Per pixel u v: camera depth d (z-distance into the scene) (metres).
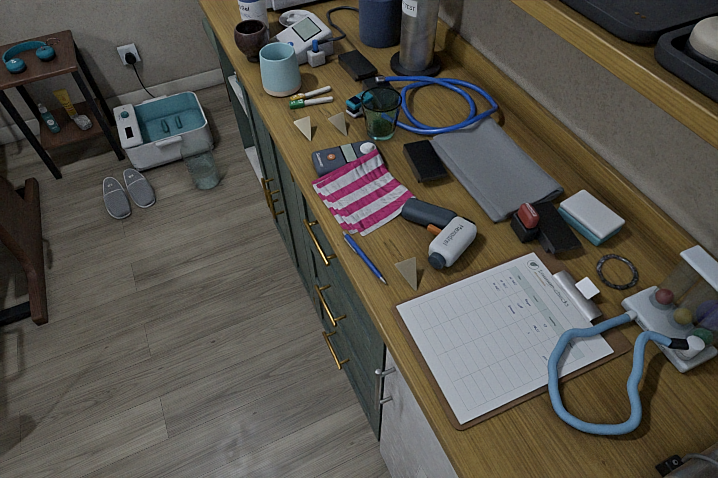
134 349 1.732
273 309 1.823
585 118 0.924
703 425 0.666
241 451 1.510
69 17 2.179
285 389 1.631
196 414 1.584
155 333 1.770
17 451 1.519
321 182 0.958
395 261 0.850
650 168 0.828
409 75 1.178
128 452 1.513
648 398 0.692
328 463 1.483
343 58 1.208
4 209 1.792
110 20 2.263
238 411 1.588
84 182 2.266
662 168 0.806
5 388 1.649
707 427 0.664
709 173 0.733
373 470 1.469
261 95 1.160
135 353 1.722
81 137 2.202
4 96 1.915
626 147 0.859
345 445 1.515
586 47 0.571
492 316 0.772
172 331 1.774
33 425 1.569
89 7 2.185
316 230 1.176
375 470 1.468
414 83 1.148
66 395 1.631
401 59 1.192
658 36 0.530
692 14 0.541
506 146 0.989
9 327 1.796
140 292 1.881
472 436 0.665
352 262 0.851
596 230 0.842
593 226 0.847
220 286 1.892
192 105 2.480
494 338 0.748
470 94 1.146
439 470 0.833
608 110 0.867
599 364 0.721
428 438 0.824
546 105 1.010
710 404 0.684
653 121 0.790
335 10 1.407
